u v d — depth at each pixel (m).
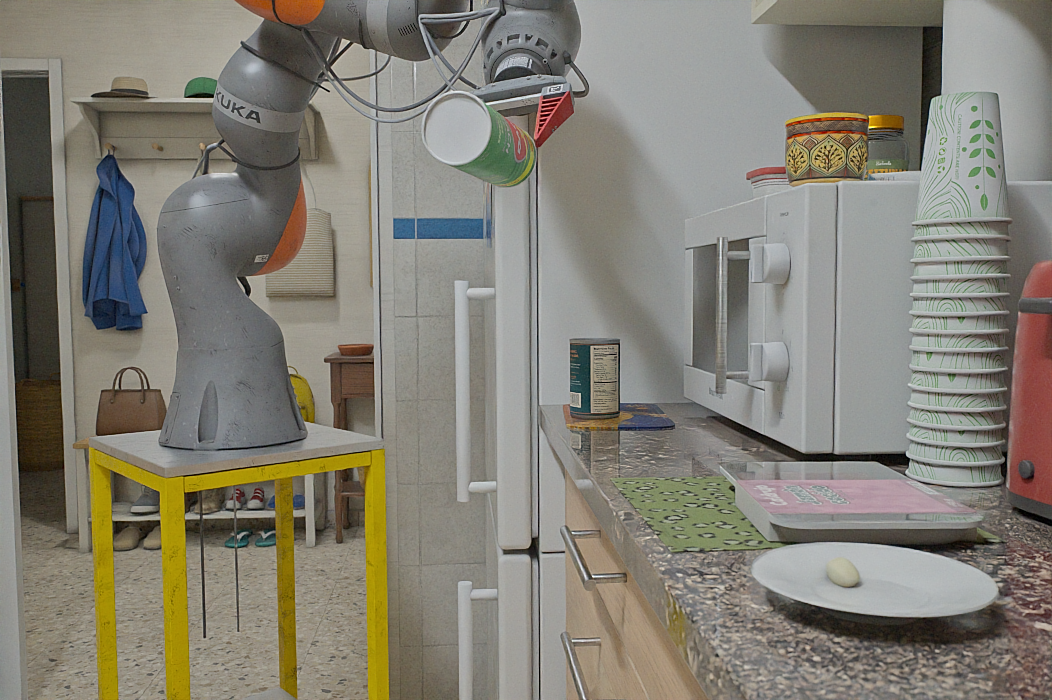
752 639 0.455
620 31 1.373
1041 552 0.600
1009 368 0.886
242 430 1.480
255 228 1.504
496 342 1.399
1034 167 0.921
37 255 5.940
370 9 1.247
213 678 2.604
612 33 1.372
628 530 0.664
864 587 0.511
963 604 0.457
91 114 3.960
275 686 2.549
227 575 3.544
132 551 3.878
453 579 2.291
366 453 1.545
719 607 0.501
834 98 1.403
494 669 1.605
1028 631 0.463
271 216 1.515
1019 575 0.553
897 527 0.596
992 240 0.784
